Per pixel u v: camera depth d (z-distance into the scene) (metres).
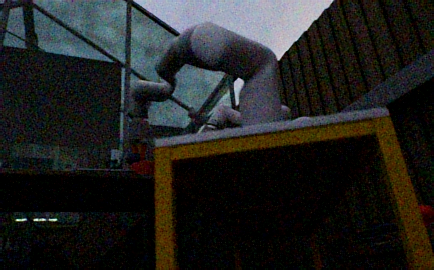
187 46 1.058
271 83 0.803
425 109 1.388
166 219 0.540
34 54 1.818
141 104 1.409
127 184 1.195
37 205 1.353
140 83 1.339
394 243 0.960
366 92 1.665
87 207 1.443
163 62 1.224
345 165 0.766
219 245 3.068
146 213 1.772
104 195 1.298
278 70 2.407
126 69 1.959
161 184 0.564
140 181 1.176
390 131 0.538
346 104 1.785
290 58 2.298
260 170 0.751
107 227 7.379
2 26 1.789
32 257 1.072
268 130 0.570
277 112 0.776
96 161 11.189
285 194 0.969
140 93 1.337
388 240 0.981
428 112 1.374
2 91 1.682
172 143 0.589
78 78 1.855
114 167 1.871
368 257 1.212
